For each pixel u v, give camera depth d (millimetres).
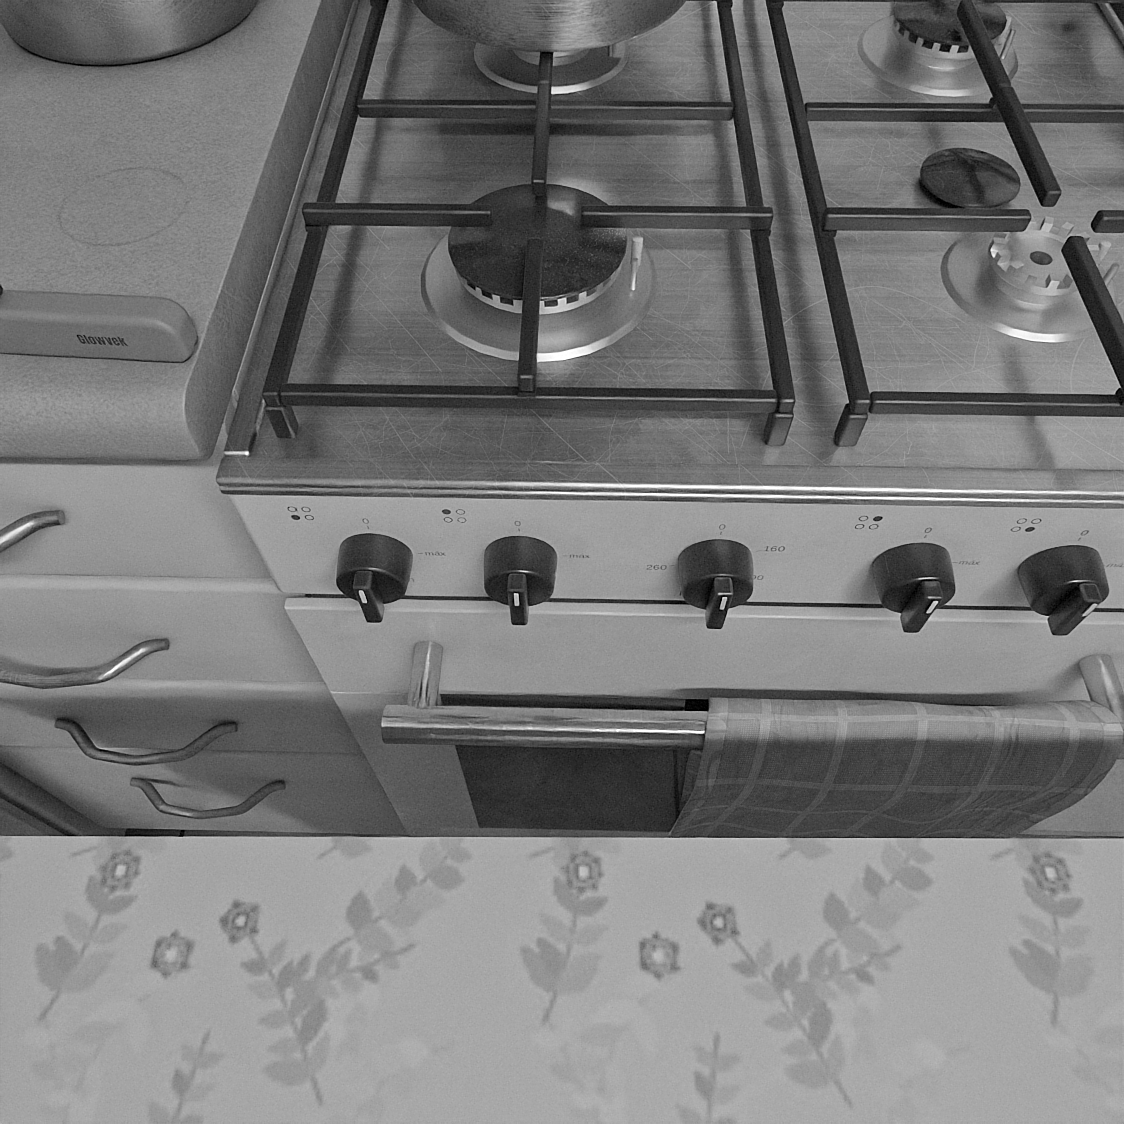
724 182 534
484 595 490
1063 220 511
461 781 741
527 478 403
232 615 594
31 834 938
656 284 484
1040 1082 235
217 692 704
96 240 442
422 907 260
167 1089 235
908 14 589
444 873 265
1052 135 558
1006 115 502
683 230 509
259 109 505
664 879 264
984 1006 245
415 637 522
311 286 447
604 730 492
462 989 248
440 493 408
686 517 422
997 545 436
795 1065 237
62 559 539
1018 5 648
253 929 257
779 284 483
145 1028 243
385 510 424
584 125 568
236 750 816
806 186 486
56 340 386
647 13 528
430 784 750
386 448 421
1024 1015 243
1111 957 251
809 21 638
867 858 267
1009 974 249
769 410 400
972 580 464
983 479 401
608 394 397
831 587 473
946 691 566
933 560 428
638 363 451
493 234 464
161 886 264
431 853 269
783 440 416
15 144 488
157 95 514
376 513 426
